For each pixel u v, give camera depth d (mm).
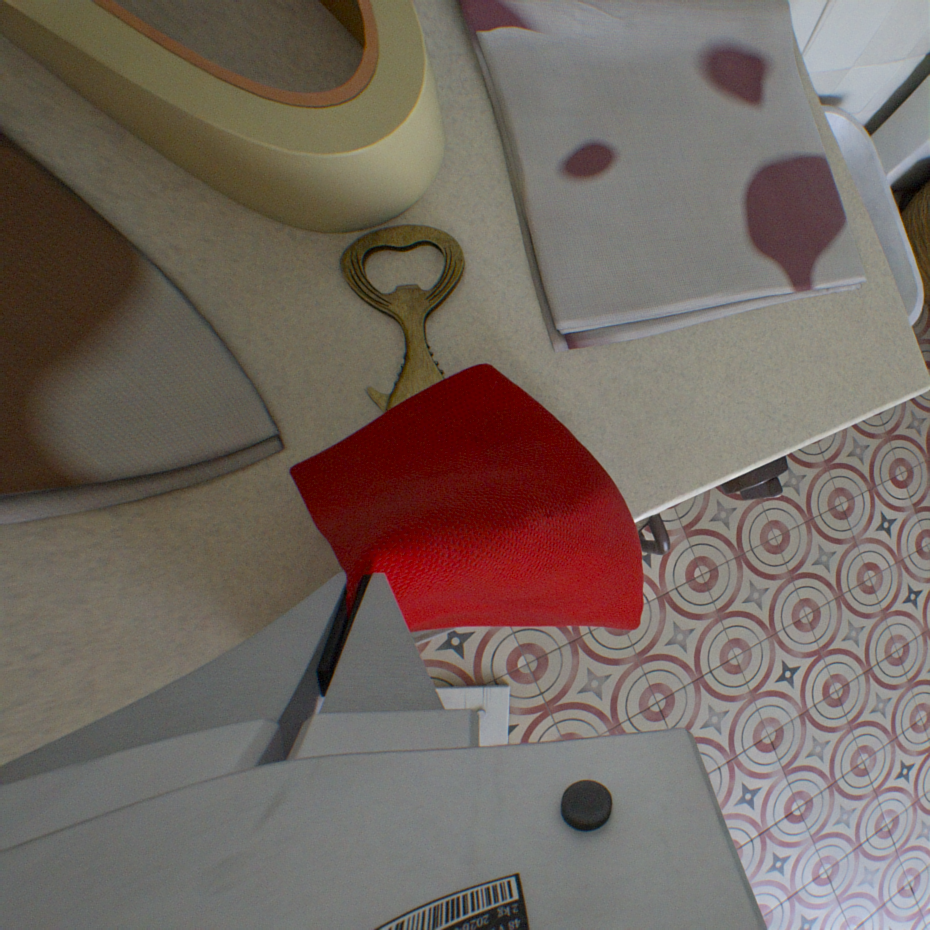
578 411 264
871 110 1227
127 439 198
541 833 59
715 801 69
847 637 1311
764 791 1216
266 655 91
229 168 197
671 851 60
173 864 53
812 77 1006
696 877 58
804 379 310
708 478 286
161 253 211
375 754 63
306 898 50
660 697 1143
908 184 1414
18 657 198
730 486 371
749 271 294
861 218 330
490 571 167
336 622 107
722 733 1187
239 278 217
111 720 79
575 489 216
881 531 1360
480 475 202
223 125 181
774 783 1226
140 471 198
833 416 316
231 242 217
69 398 197
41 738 199
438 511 150
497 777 64
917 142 1177
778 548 1256
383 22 198
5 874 54
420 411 233
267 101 184
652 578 1148
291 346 221
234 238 218
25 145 208
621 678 1116
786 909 1224
